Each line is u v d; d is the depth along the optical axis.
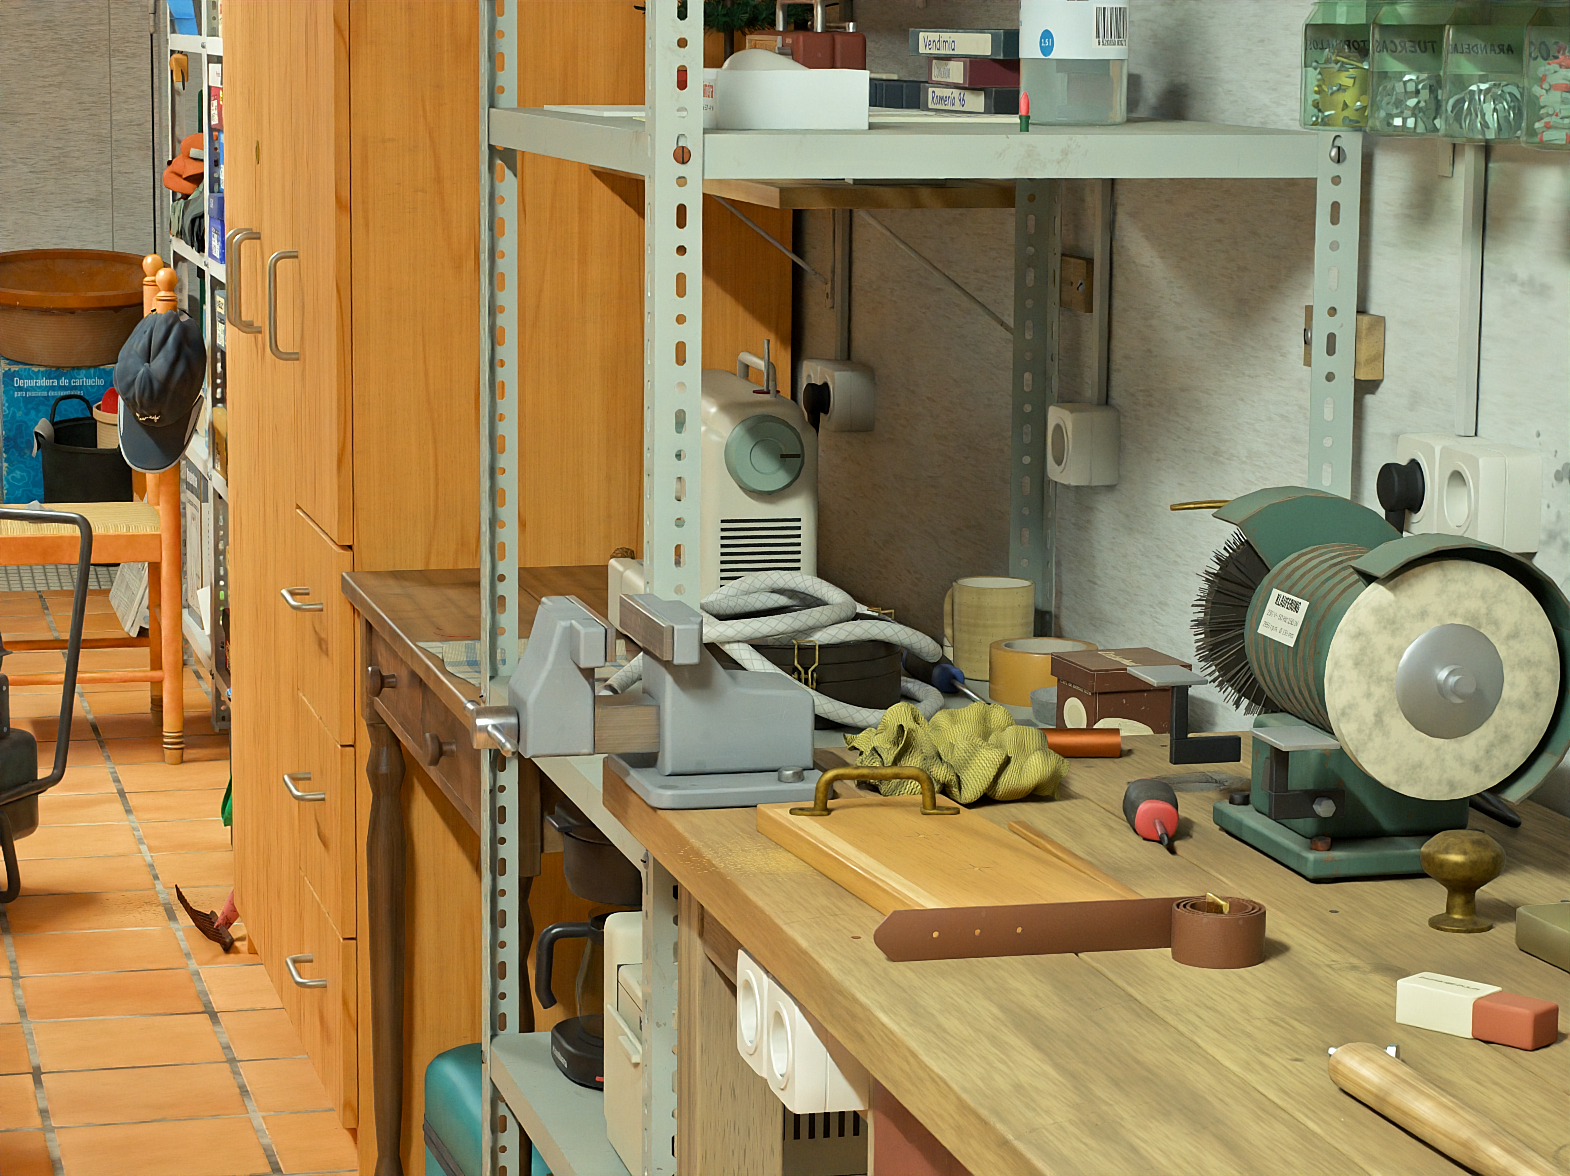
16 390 9.765
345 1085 4.552
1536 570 2.291
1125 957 2.167
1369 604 2.283
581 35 4.432
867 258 4.288
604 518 4.526
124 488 9.389
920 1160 2.095
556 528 4.513
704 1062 2.701
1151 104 3.372
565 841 3.405
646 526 2.801
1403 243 2.849
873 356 4.276
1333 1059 1.893
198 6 7.445
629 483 4.527
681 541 2.783
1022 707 3.385
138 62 10.248
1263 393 3.132
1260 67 3.118
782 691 2.606
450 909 4.550
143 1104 4.917
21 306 9.611
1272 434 3.116
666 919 2.823
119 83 10.243
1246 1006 2.062
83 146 10.256
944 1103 1.922
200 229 7.404
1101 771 2.699
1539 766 2.327
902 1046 1.995
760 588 3.434
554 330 4.476
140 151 10.284
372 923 4.450
